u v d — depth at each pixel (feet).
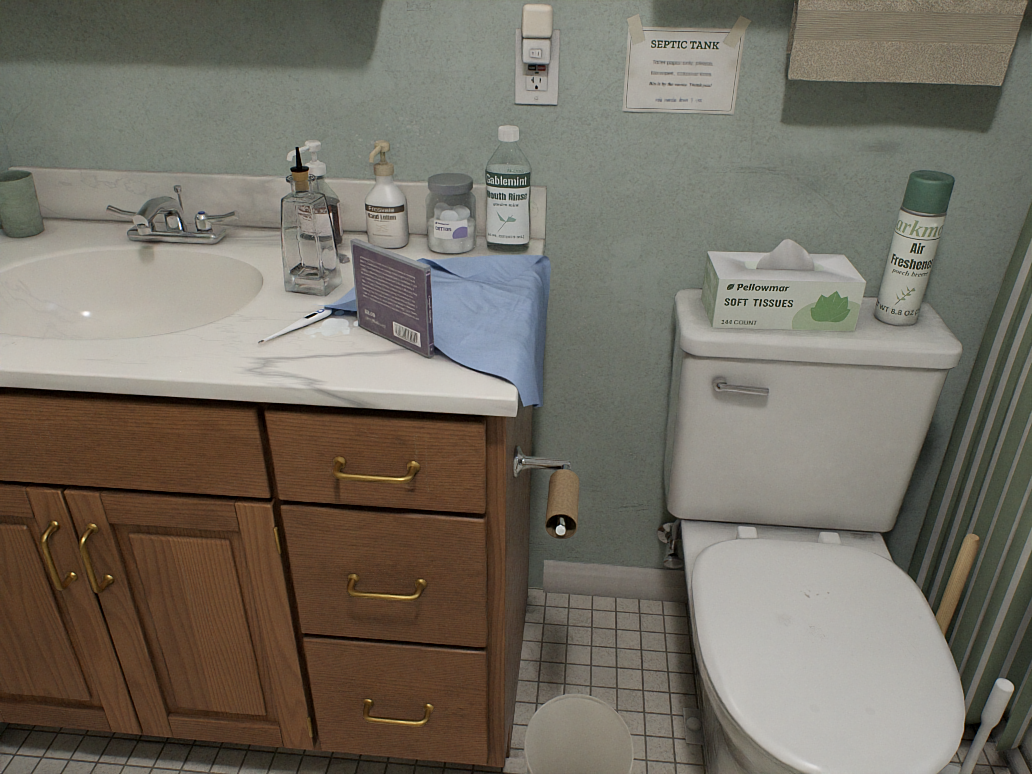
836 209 4.597
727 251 4.776
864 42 3.925
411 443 3.437
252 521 3.735
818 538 4.815
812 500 4.764
